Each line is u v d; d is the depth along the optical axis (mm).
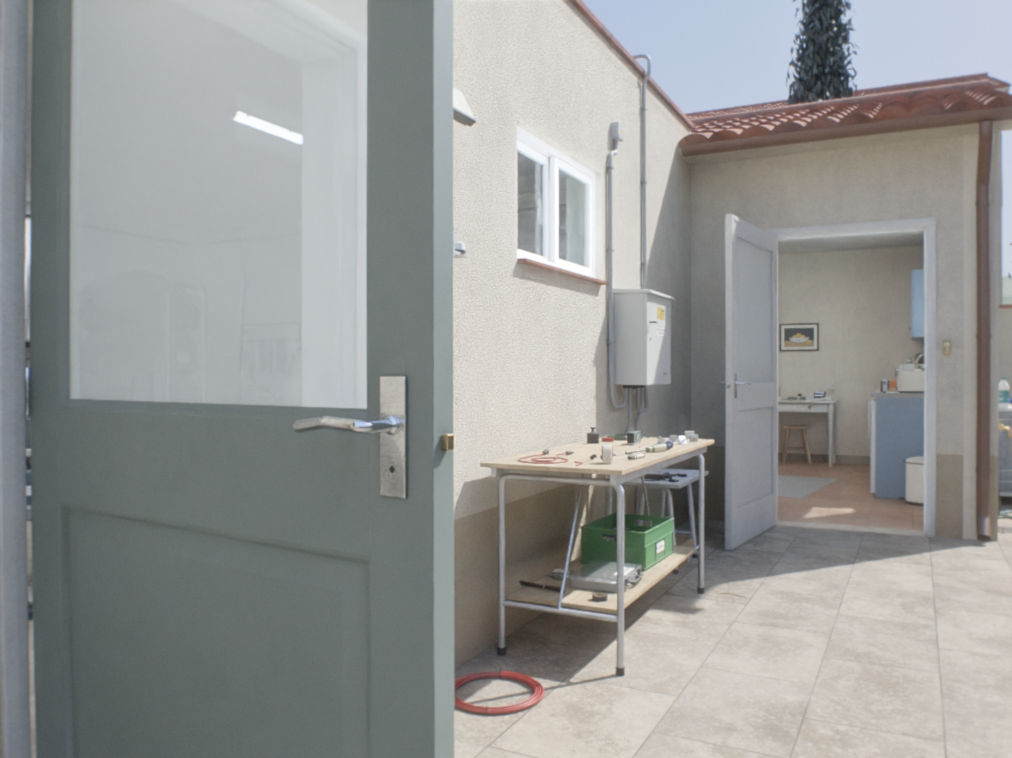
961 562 4531
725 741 2341
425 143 966
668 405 5434
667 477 4381
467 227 3009
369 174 1018
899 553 4775
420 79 970
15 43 1471
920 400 6746
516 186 3375
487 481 3152
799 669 2911
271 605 1132
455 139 2929
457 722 2479
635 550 3466
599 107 4255
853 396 9531
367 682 1040
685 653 3090
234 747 1182
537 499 3566
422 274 969
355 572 1049
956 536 5191
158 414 1276
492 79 3183
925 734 2367
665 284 5367
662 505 4778
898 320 9306
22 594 1490
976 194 5067
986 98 5129
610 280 4347
